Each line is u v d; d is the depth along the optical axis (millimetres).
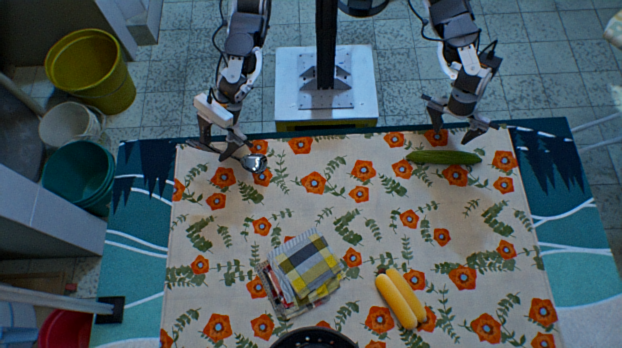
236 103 918
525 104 1982
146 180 1091
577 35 2134
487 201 1038
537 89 2013
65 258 1755
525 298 945
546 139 1102
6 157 1877
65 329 1555
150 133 1982
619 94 1987
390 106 2000
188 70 2121
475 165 1078
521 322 925
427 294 955
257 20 915
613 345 902
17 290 653
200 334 936
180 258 1006
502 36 2145
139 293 977
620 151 1870
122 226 1043
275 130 1967
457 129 1121
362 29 2192
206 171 1095
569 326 920
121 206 1064
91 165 1835
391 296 912
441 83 2044
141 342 934
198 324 945
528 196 1041
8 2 1763
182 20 2255
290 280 936
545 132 1110
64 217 1488
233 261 999
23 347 1455
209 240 1021
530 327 921
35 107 1854
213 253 1008
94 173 1882
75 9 1812
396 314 912
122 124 2007
